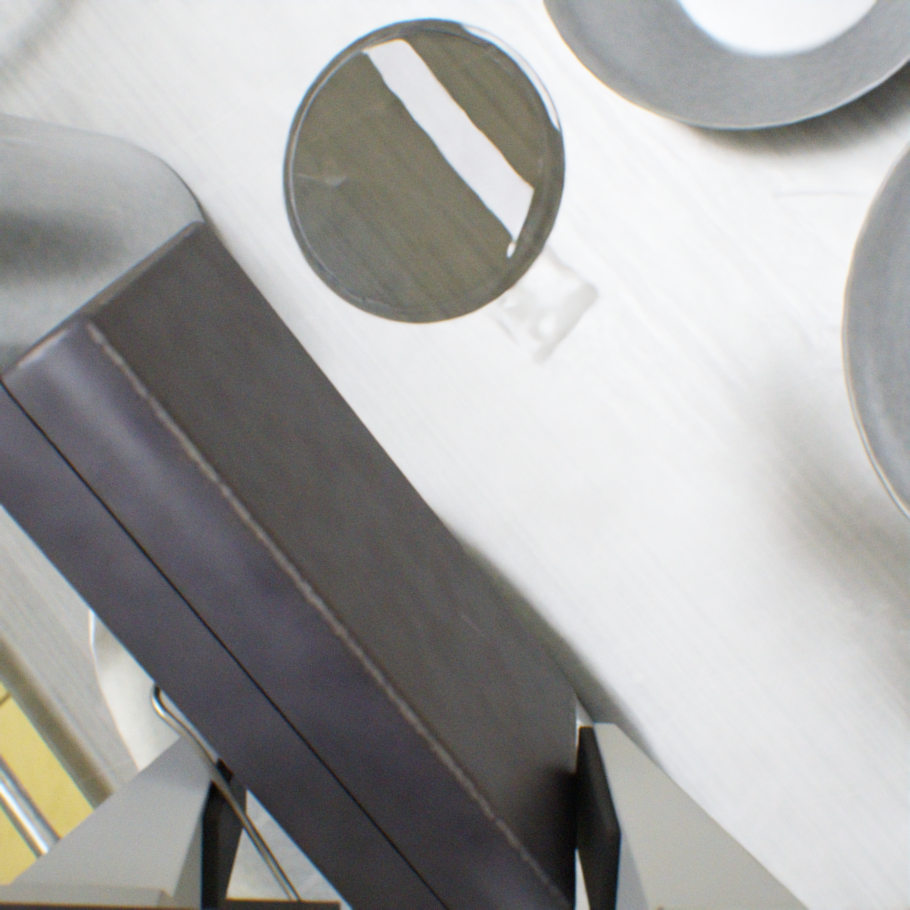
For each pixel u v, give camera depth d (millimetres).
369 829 183
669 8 476
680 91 452
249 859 521
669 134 485
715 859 174
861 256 408
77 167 484
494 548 512
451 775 181
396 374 521
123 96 553
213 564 173
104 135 538
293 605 175
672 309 487
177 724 183
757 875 171
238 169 538
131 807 181
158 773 191
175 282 194
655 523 492
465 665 203
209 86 541
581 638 503
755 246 477
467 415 513
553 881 186
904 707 468
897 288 425
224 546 173
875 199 403
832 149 467
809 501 475
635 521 495
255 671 177
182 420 172
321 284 529
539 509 506
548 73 497
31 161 462
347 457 211
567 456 502
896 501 405
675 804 189
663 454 490
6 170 447
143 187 514
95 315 169
